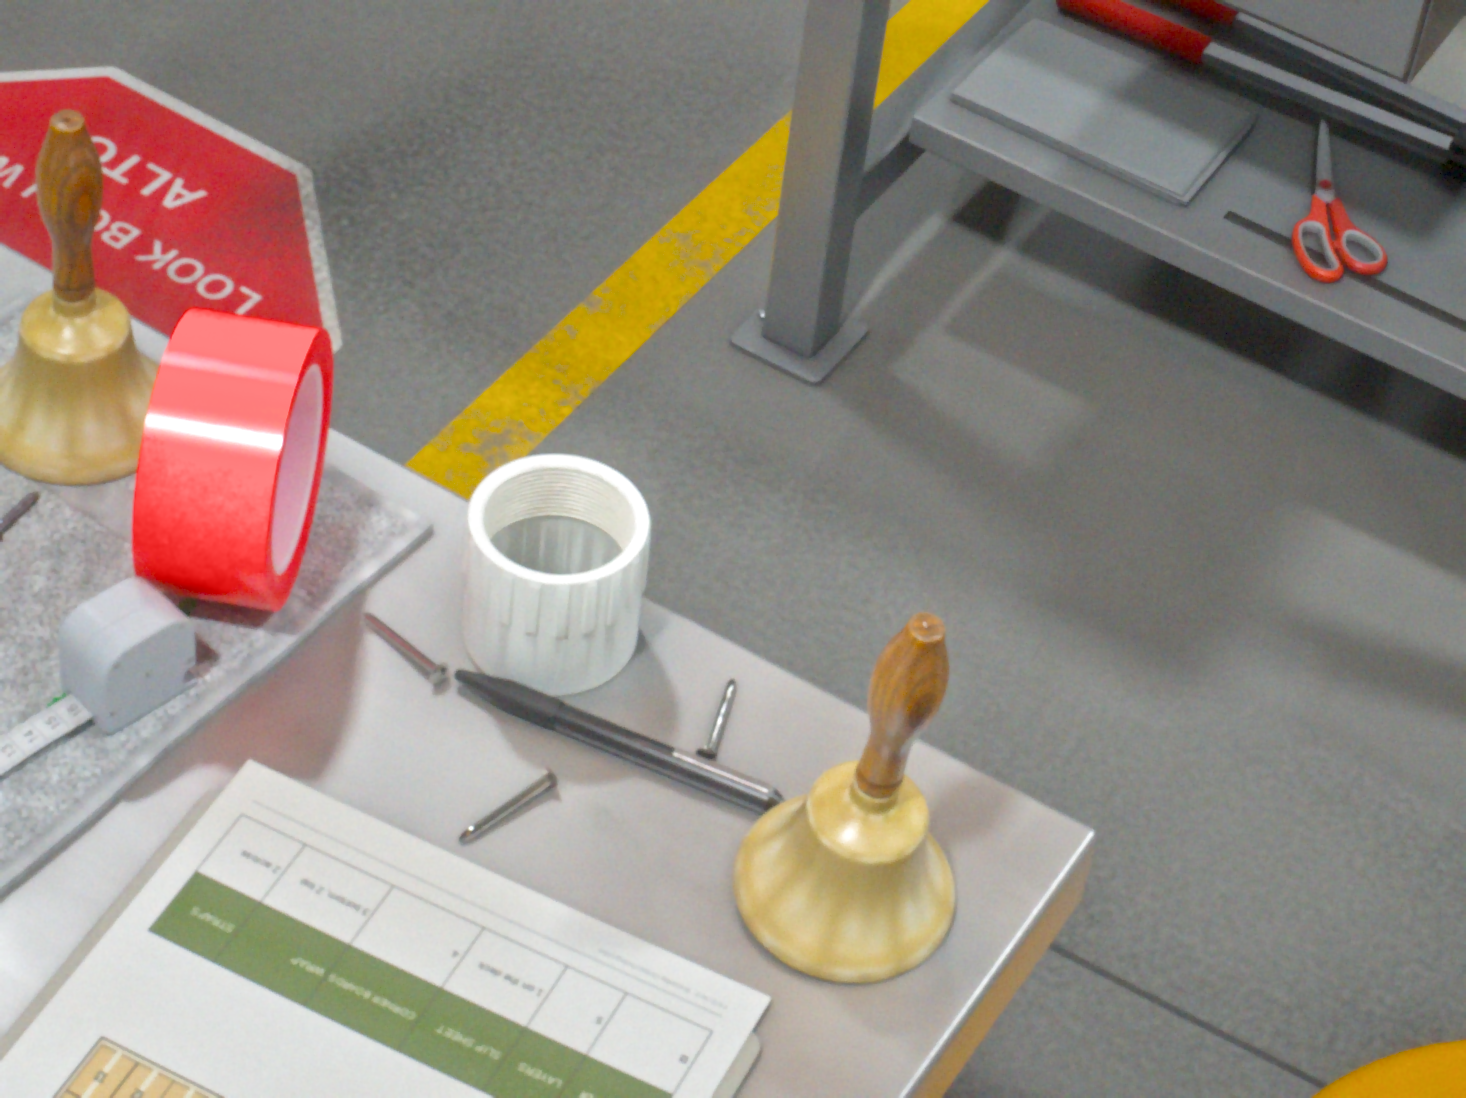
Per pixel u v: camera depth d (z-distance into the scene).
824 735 1.220
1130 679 2.469
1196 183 2.647
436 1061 1.066
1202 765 2.410
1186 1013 2.219
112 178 2.726
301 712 1.183
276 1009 1.070
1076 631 2.501
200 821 1.129
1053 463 2.649
